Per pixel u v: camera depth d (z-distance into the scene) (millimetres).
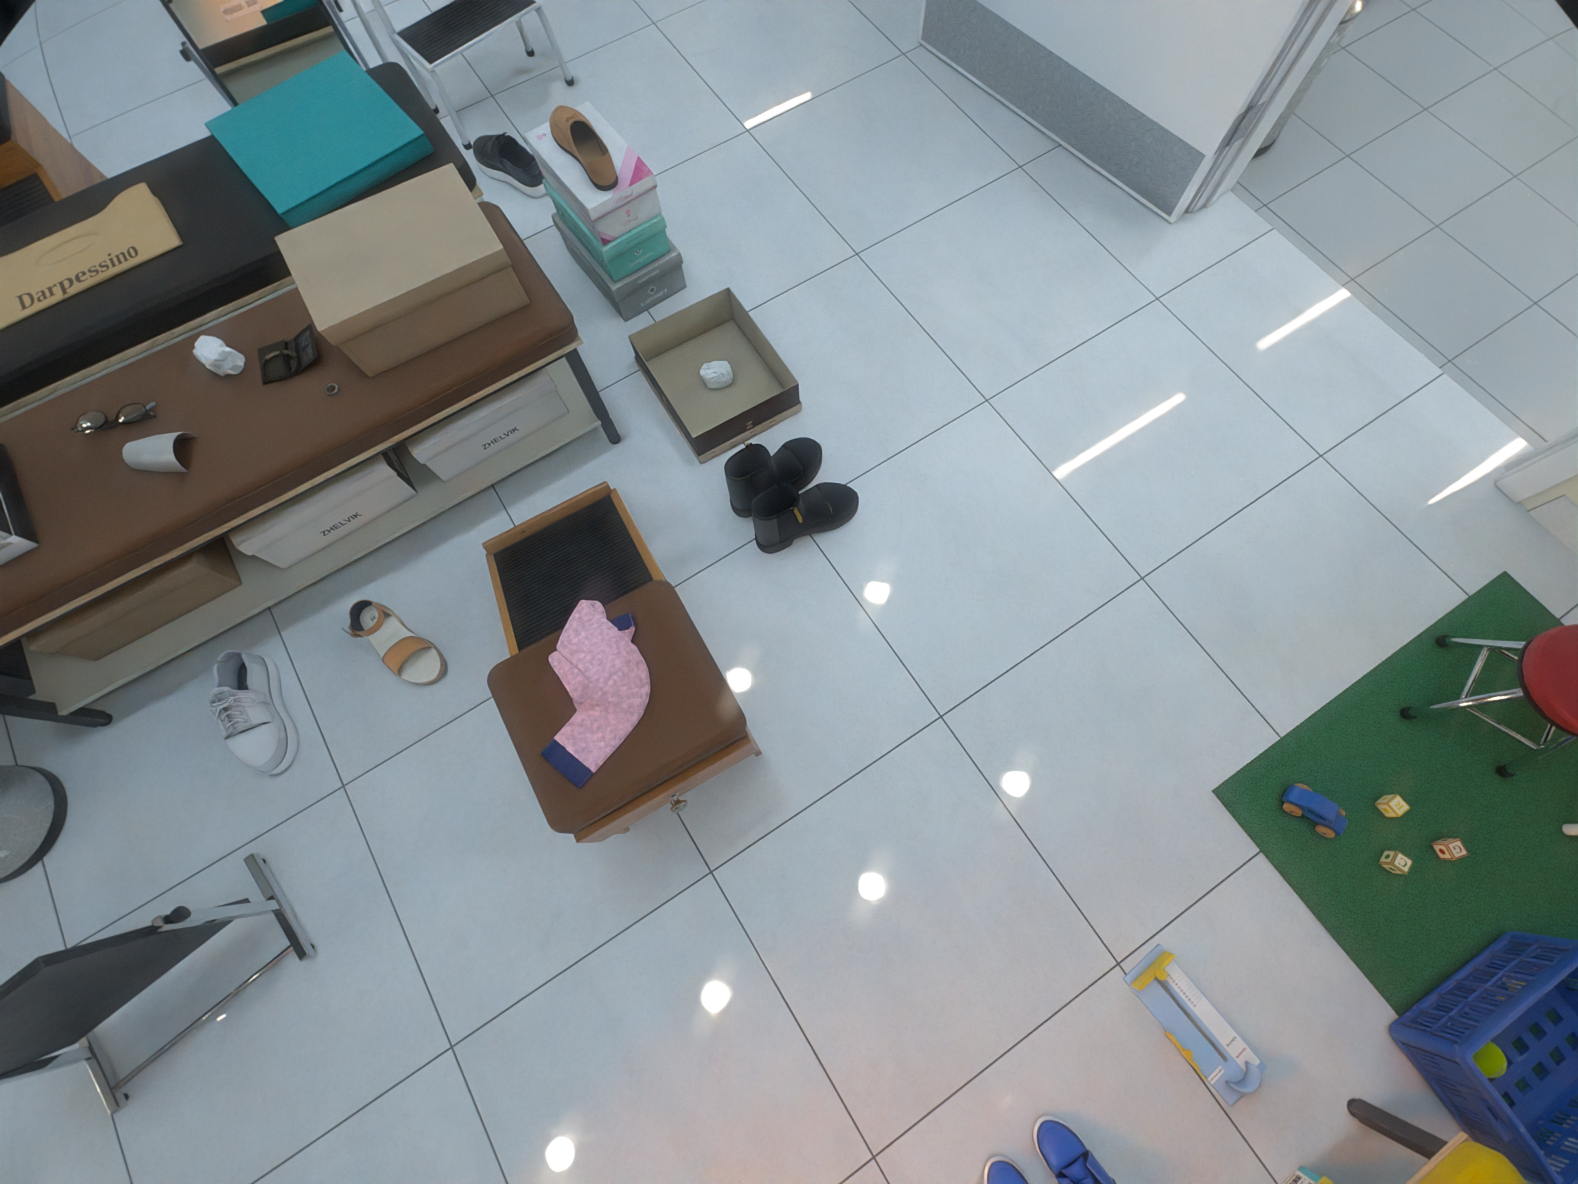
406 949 1368
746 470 1591
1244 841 1393
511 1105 1278
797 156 2027
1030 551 1607
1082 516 1632
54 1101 1299
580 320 1853
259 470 1211
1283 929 1340
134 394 1264
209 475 1208
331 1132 1273
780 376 1728
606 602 1344
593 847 1421
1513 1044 1266
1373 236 1878
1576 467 1480
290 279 1432
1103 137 1893
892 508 1651
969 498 1654
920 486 1668
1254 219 1908
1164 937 1341
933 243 1909
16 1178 1255
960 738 1474
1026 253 1890
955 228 1924
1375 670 1492
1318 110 2032
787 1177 1232
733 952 1352
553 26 2233
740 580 1601
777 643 1551
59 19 2321
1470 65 2076
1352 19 1659
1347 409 1708
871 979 1330
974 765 1455
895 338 1809
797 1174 1233
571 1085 1286
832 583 1594
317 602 1610
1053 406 1731
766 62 2157
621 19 2237
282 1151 1265
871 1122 1255
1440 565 1572
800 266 1894
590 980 1342
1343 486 1641
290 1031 1327
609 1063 1296
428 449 1455
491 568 1509
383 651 1535
